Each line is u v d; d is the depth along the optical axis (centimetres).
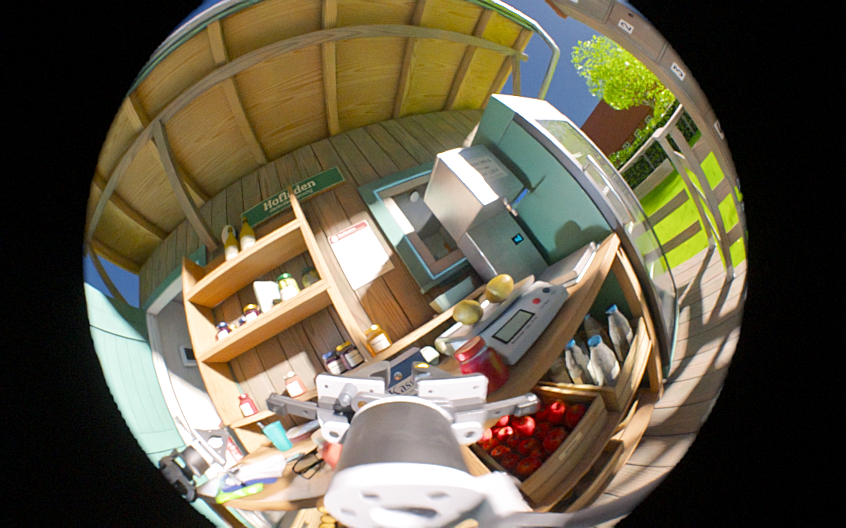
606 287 61.6
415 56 94.7
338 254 94.1
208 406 77.3
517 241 84.2
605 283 61.6
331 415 8.9
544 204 76.5
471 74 138.5
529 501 19.3
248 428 45.8
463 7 62.4
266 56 43.7
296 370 70.7
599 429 26.4
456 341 50.3
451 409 8.6
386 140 133.0
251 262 70.0
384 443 5.0
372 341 68.7
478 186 68.8
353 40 70.7
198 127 53.2
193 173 73.2
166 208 67.3
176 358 70.6
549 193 71.6
